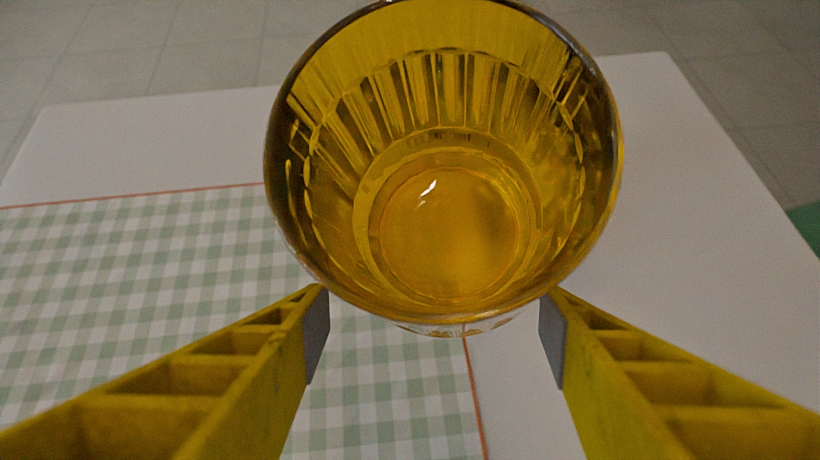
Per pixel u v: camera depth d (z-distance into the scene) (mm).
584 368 103
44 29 2229
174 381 96
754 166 1579
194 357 97
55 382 416
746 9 2145
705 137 573
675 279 459
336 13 2233
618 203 517
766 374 402
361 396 401
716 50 1968
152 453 81
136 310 456
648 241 486
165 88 1930
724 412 77
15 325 451
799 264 465
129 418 80
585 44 2022
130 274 481
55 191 554
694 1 2199
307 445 379
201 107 637
